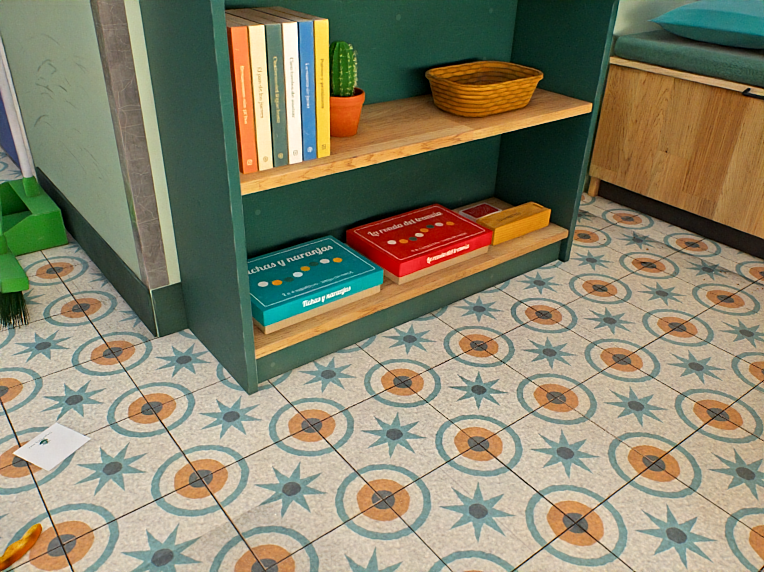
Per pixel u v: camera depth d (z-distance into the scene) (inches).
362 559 35.59
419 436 43.82
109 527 36.92
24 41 59.18
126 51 42.25
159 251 49.45
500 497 39.57
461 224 59.37
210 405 45.84
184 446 42.39
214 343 49.48
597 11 54.98
